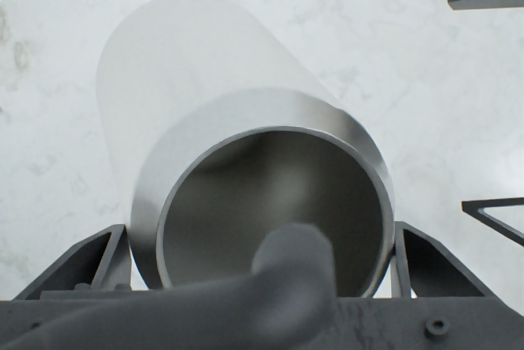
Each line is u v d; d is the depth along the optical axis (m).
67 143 0.670
